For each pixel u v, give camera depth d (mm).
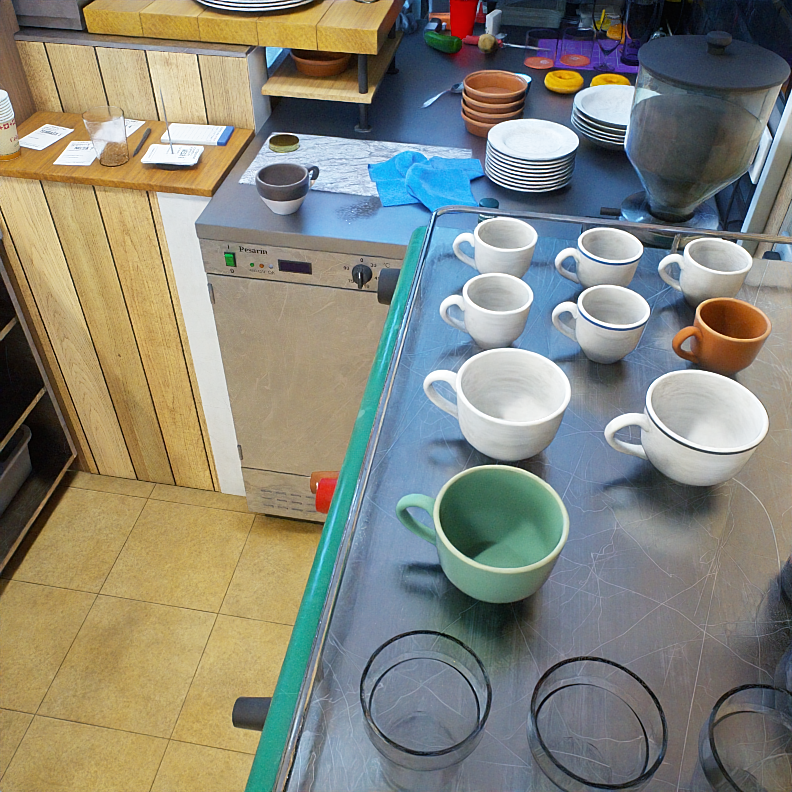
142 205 1691
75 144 1763
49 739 1796
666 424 614
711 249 757
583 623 503
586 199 1632
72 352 2040
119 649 1963
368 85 1836
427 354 700
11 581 2105
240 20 1714
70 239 1788
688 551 546
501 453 574
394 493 581
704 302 674
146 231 1736
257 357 1763
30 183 1702
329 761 437
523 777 432
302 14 1744
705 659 486
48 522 2252
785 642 495
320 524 2258
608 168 1736
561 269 754
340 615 505
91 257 1813
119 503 2306
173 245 1749
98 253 1802
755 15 1527
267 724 462
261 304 1656
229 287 1640
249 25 1718
